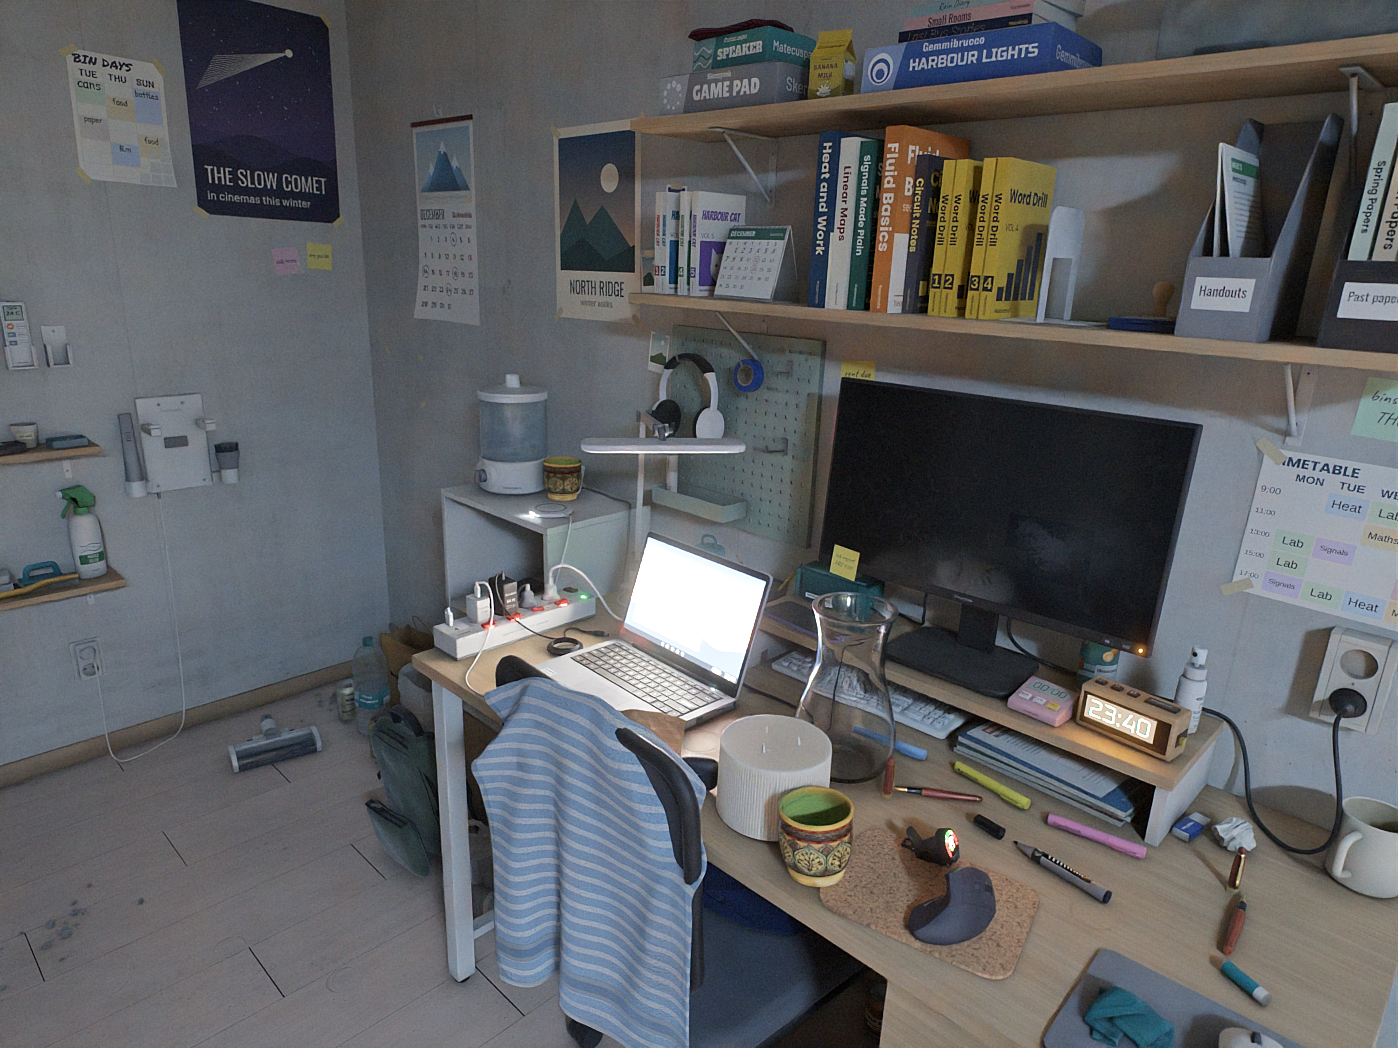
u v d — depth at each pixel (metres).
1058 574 1.264
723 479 1.861
